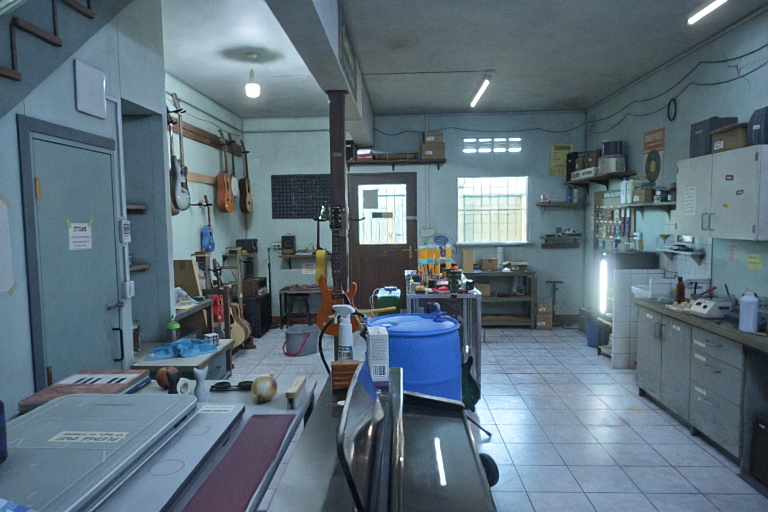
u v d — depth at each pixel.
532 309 6.762
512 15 3.638
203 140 5.754
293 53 4.406
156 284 2.931
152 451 1.096
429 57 4.574
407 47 4.294
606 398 4.231
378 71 4.991
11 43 1.723
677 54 4.595
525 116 7.025
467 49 4.369
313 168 7.215
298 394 1.493
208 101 5.972
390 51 4.391
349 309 1.825
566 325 7.020
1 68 1.653
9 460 0.988
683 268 4.603
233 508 0.967
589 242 6.935
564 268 7.157
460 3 3.418
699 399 3.367
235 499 0.998
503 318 6.854
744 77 3.769
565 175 7.057
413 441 1.582
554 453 3.273
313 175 7.191
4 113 1.693
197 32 3.877
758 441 2.887
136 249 2.921
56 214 1.972
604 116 6.375
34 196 1.853
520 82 5.487
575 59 4.698
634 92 5.548
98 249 2.242
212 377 2.723
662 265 4.991
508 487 2.873
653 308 3.891
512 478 2.971
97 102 2.223
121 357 2.350
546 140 7.036
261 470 1.111
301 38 2.771
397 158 6.909
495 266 6.861
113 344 2.350
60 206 1.996
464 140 7.098
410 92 5.858
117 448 1.033
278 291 6.991
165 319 2.944
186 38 4.002
